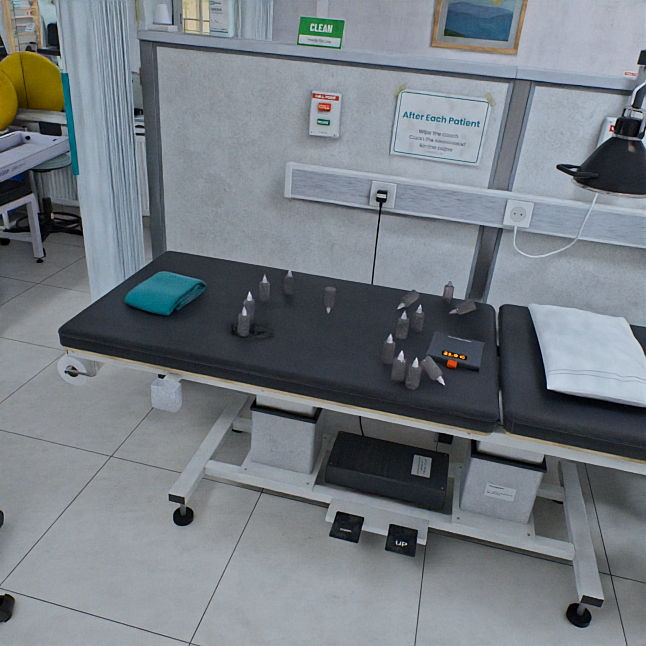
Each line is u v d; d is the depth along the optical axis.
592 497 2.250
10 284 3.451
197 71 2.038
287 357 1.617
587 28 3.320
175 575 1.802
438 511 2.123
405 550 1.742
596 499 2.242
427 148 1.966
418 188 1.986
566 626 1.753
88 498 2.047
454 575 1.883
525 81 1.814
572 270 2.035
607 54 3.351
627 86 1.747
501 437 1.509
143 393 2.611
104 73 1.880
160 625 1.655
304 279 2.092
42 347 2.878
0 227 4.136
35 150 3.634
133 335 1.657
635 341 1.668
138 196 2.220
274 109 2.033
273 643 1.634
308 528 2.006
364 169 2.051
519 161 1.922
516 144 1.898
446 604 1.787
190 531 1.955
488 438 1.520
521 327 1.862
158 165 2.223
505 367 1.650
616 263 1.991
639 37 3.281
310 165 2.069
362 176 2.014
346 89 1.950
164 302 1.771
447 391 1.530
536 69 1.806
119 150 2.041
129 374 2.732
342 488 2.187
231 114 2.076
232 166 2.159
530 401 1.495
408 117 1.936
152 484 2.130
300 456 1.990
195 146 2.158
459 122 1.907
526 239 2.026
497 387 1.586
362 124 1.987
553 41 3.385
